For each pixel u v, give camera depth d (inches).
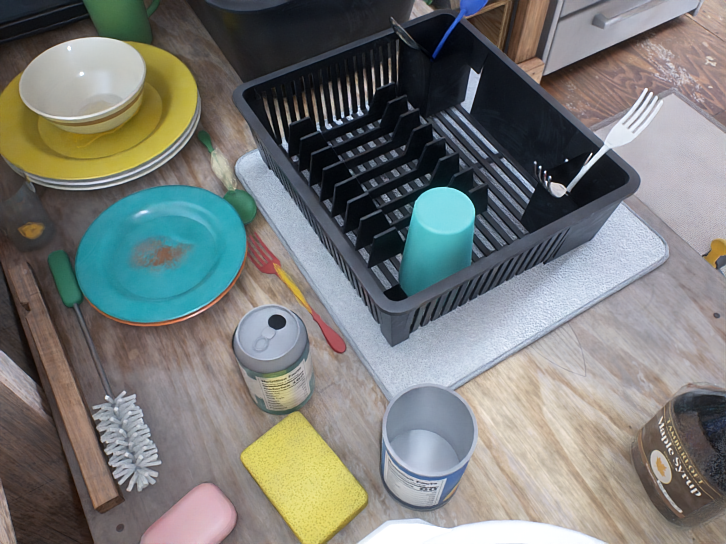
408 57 32.11
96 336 26.97
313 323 27.24
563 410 25.01
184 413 25.03
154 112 33.37
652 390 25.46
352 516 22.29
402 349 26.29
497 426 24.66
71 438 23.71
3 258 29.24
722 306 27.60
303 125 30.41
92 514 22.96
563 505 23.02
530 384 25.62
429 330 26.78
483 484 23.44
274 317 23.44
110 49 33.05
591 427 24.62
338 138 33.13
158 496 23.28
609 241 29.31
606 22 79.54
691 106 84.52
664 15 89.04
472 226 23.77
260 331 21.80
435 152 29.92
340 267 27.55
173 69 34.31
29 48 37.62
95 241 28.63
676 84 87.28
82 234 29.99
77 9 38.07
